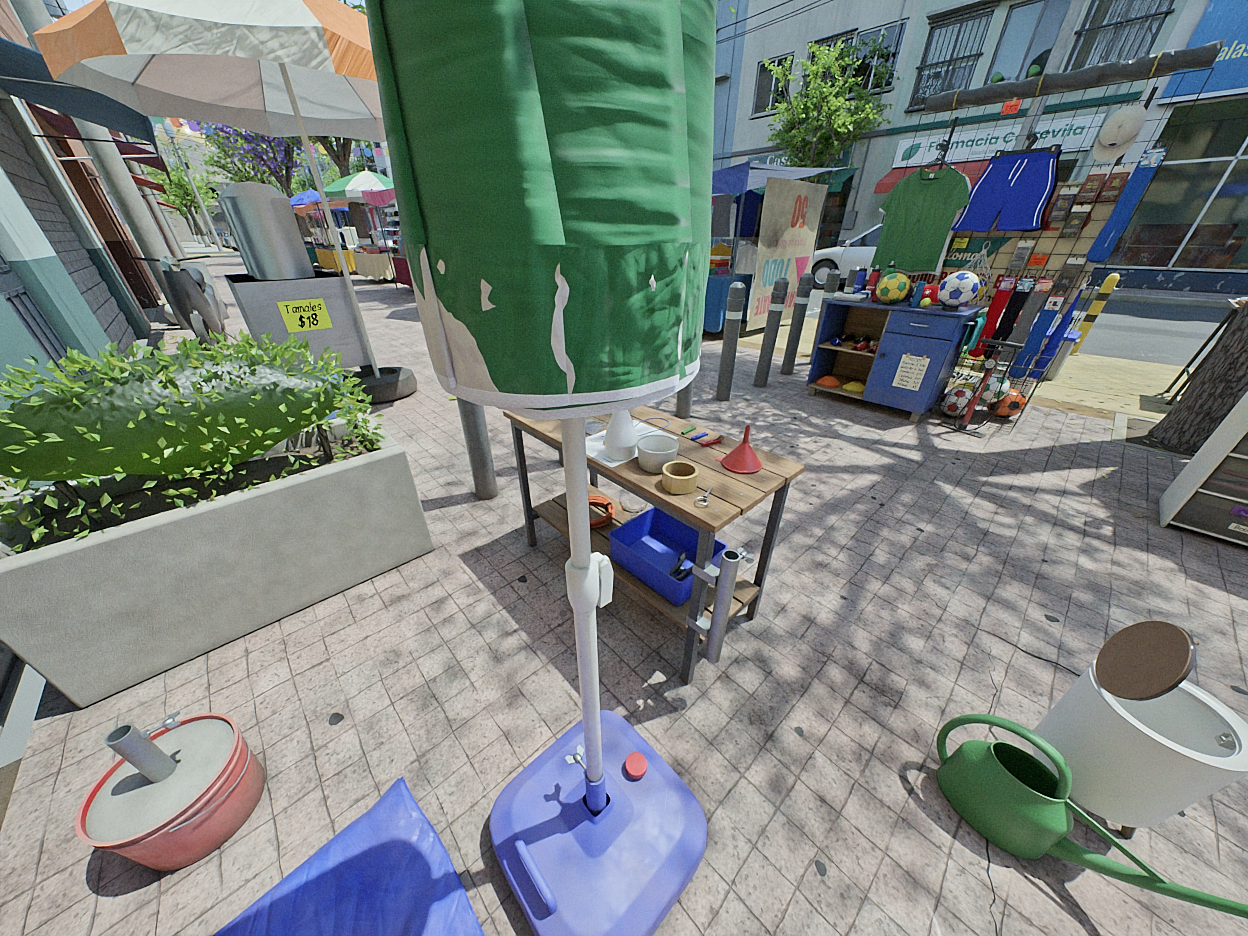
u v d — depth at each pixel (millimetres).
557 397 294
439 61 218
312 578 1568
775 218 5081
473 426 2010
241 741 1012
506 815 937
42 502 1359
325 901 891
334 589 1641
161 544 1236
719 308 5254
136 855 873
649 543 1628
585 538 512
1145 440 2826
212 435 1335
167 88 2811
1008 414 3082
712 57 268
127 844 841
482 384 302
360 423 1839
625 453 1216
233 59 2857
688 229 281
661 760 1050
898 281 2907
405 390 3589
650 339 296
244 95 3114
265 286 3015
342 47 2064
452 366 315
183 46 1864
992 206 2917
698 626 1159
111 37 1821
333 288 3283
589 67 215
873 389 3218
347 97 3320
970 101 2918
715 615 1081
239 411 1360
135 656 1297
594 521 1698
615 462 1222
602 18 209
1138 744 827
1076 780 937
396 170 267
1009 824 929
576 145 229
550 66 213
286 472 1461
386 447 1638
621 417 1180
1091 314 4568
